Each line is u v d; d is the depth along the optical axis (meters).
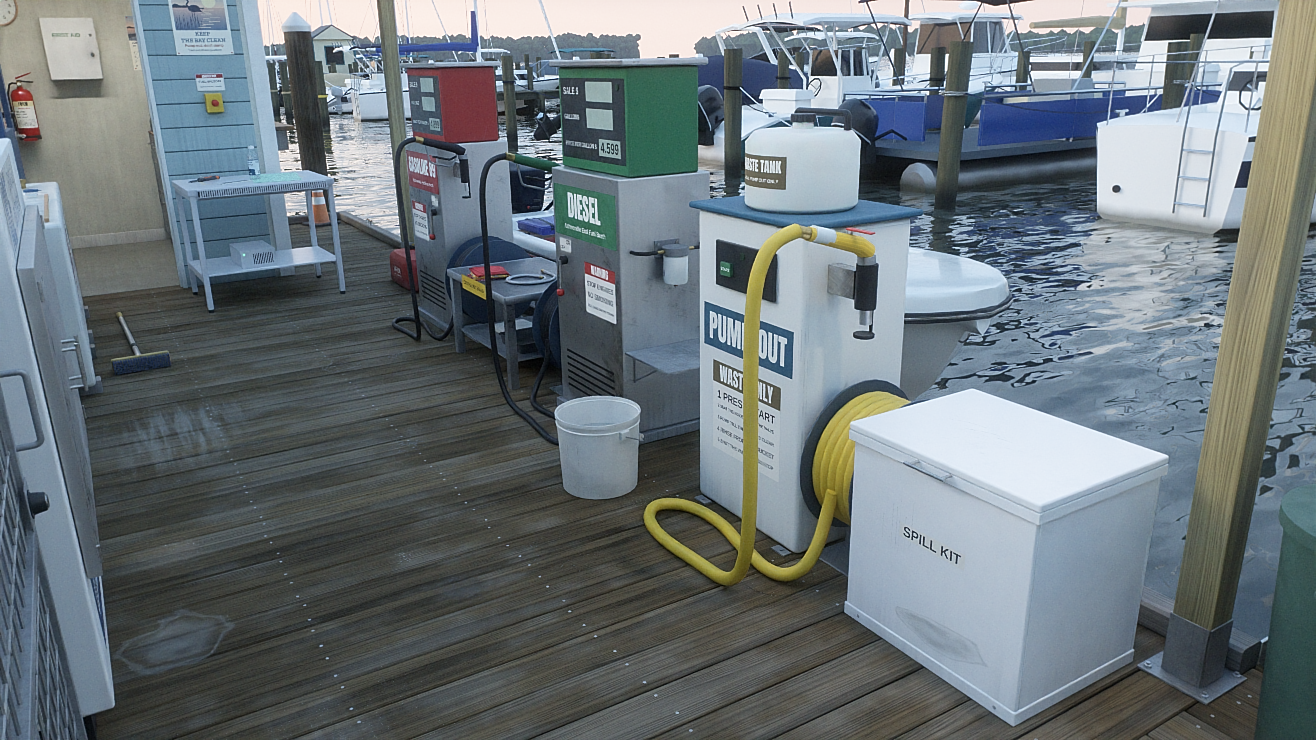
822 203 2.630
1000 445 2.205
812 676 2.279
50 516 1.894
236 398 4.264
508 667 2.336
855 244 2.413
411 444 3.711
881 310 2.741
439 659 2.372
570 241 3.740
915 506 2.237
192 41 6.062
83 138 7.726
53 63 7.371
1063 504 1.961
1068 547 2.028
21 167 6.458
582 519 3.086
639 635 2.454
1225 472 2.058
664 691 2.235
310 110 8.887
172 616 2.581
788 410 2.723
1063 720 2.113
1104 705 2.158
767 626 2.481
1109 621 2.204
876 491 2.344
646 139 3.354
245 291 6.284
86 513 1.961
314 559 2.863
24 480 1.710
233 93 6.264
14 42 7.331
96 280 6.681
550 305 4.110
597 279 3.599
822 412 2.661
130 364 4.639
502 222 5.182
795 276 2.589
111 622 2.558
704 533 2.972
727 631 2.463
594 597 2.642
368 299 6.006
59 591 1.938
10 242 1.808
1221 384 2.032
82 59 7.462
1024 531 1.974
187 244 6.107
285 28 8.651
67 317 4.136
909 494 2.247
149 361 4.674
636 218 3.415
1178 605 2.208
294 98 8.847
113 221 7.987
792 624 2.487
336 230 6.036
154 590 2.715
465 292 4.946
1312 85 1.786
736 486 3.028
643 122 3.330
